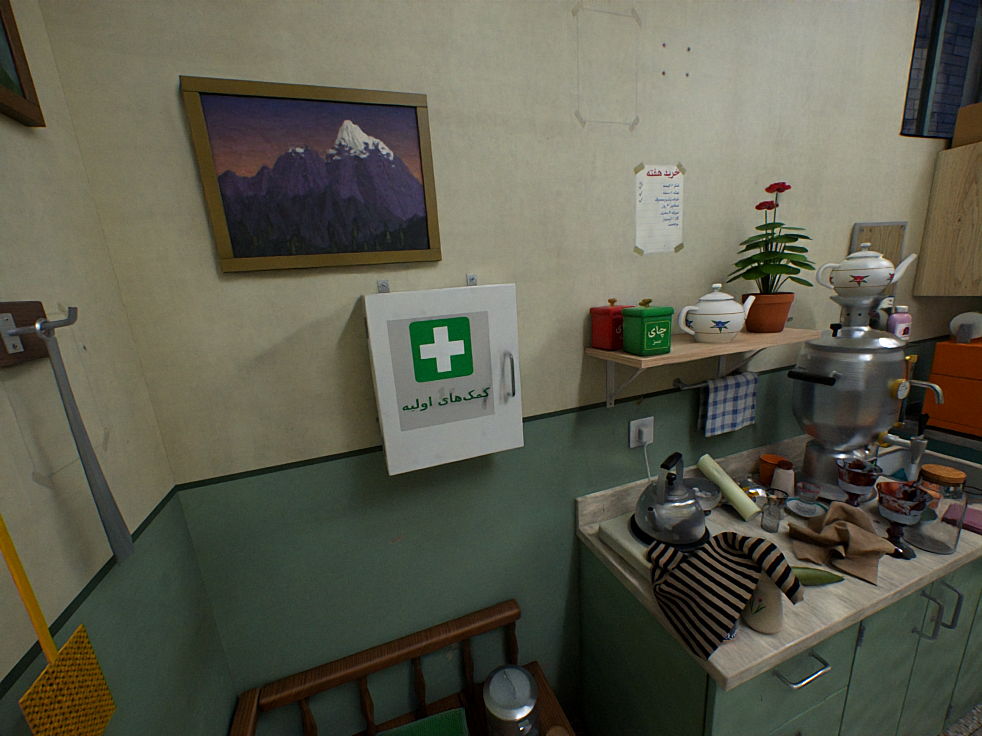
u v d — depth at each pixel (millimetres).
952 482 892
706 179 1058
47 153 559
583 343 1032
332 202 757
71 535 498
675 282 1092
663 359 851
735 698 758
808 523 1063
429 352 757
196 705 729
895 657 968
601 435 1113
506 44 821
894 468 1426
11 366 449
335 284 804
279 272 766
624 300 1048
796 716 861
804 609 810
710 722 755
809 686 849
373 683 1026
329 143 735
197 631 775
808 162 1169
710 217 1088
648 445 1181
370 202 779
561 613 1200
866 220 1307
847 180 1239
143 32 633
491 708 909
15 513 426
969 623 1089
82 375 563
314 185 741
